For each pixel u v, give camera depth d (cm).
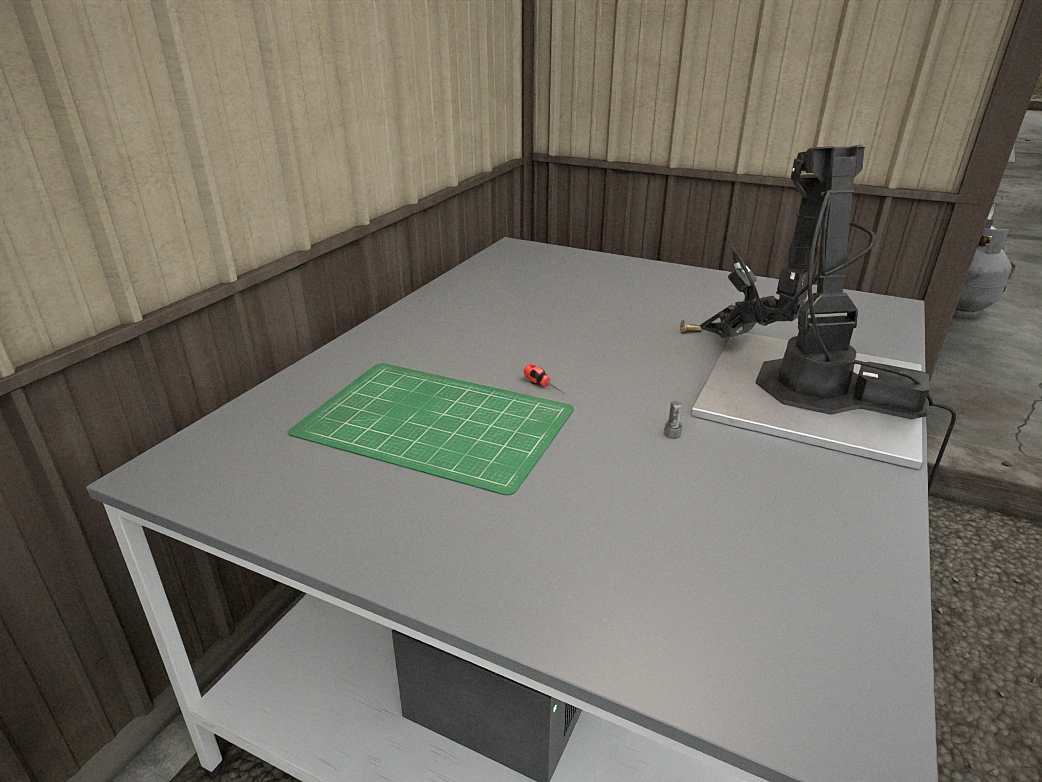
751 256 244.5
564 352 153.8
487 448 121.0
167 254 133.0
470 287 187.0
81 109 113.6
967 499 230.0
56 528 125.1
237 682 144.0
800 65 212.8
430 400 135.0
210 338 146.1
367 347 155.5
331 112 164.1
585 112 247.0
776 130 223.4
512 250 213.6
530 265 202.1
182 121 129.6
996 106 195.7
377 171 184.0
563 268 200.1
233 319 149.8
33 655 127.3
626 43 231.0
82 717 139.7
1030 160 675.7
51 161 111.2
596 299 180.2
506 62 232.4
